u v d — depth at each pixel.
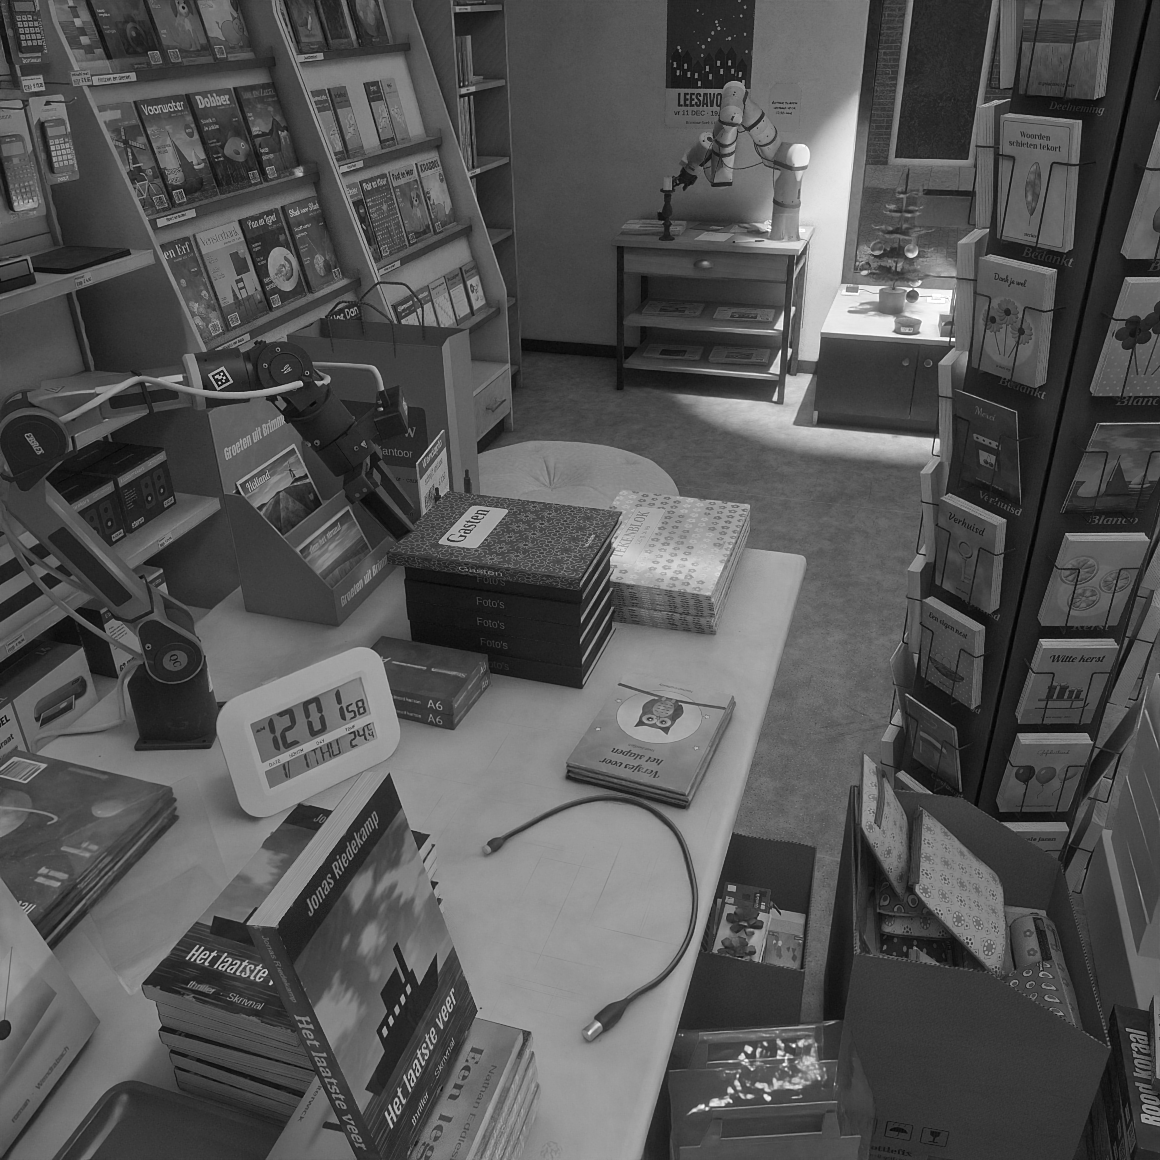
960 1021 1.624
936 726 1.969
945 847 1.864
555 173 5.564
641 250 5.091
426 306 4.203
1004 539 1.749
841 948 1.834
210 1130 0.814
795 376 5.611
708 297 5.625
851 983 1.633
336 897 0.616
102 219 2.782
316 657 1.410
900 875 1.792
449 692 1.258
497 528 1.353
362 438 1.171
